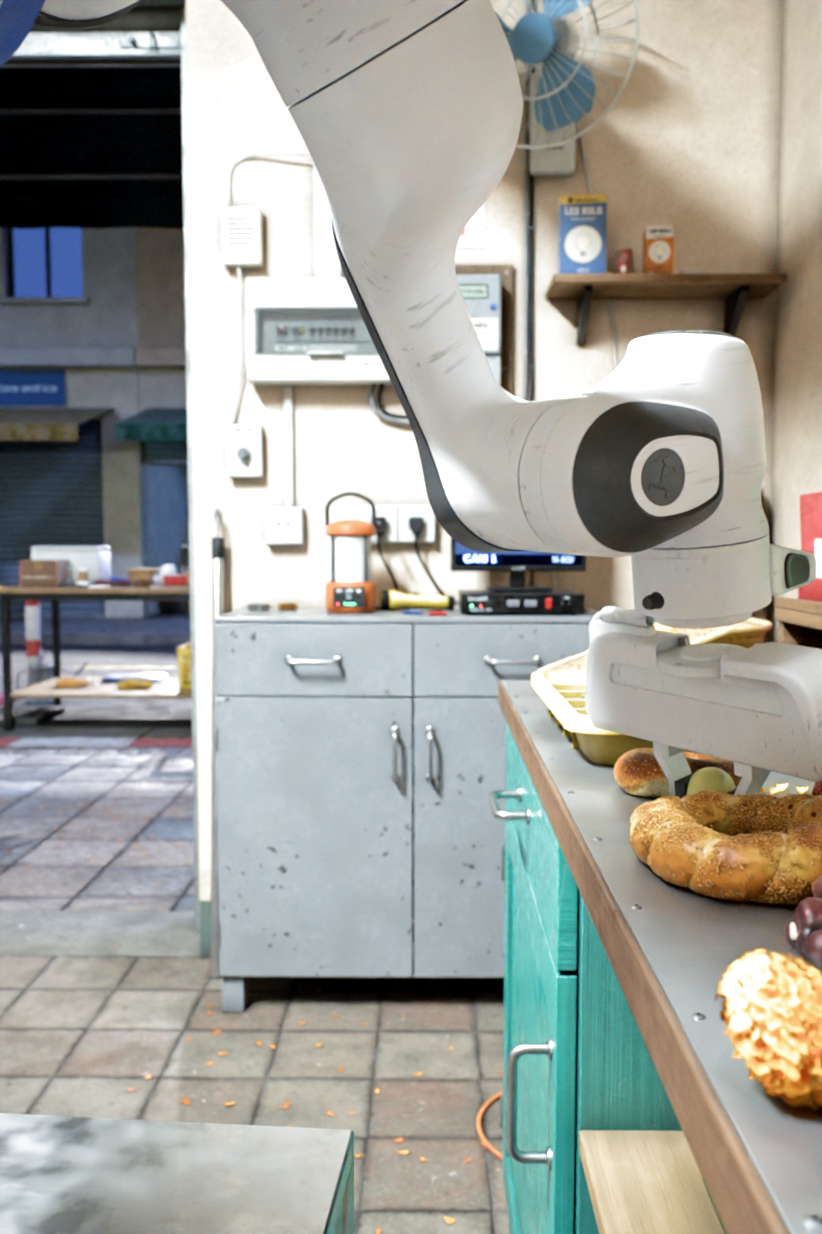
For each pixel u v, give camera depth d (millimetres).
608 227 2481
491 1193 1658
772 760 675
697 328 2495
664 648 750
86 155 4118
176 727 5903
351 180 531
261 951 2275
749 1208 318
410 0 476
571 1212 916
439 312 645
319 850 2257
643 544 619
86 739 5529
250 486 2533
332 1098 1944
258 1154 591
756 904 561
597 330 2498
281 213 2487
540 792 925
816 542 1392
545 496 616
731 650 727
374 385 2483
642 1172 837
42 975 2500
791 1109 357
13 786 4465
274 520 2504
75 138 4017
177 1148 597
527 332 2490
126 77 3718
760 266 2484
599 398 617
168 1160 585
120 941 2715
